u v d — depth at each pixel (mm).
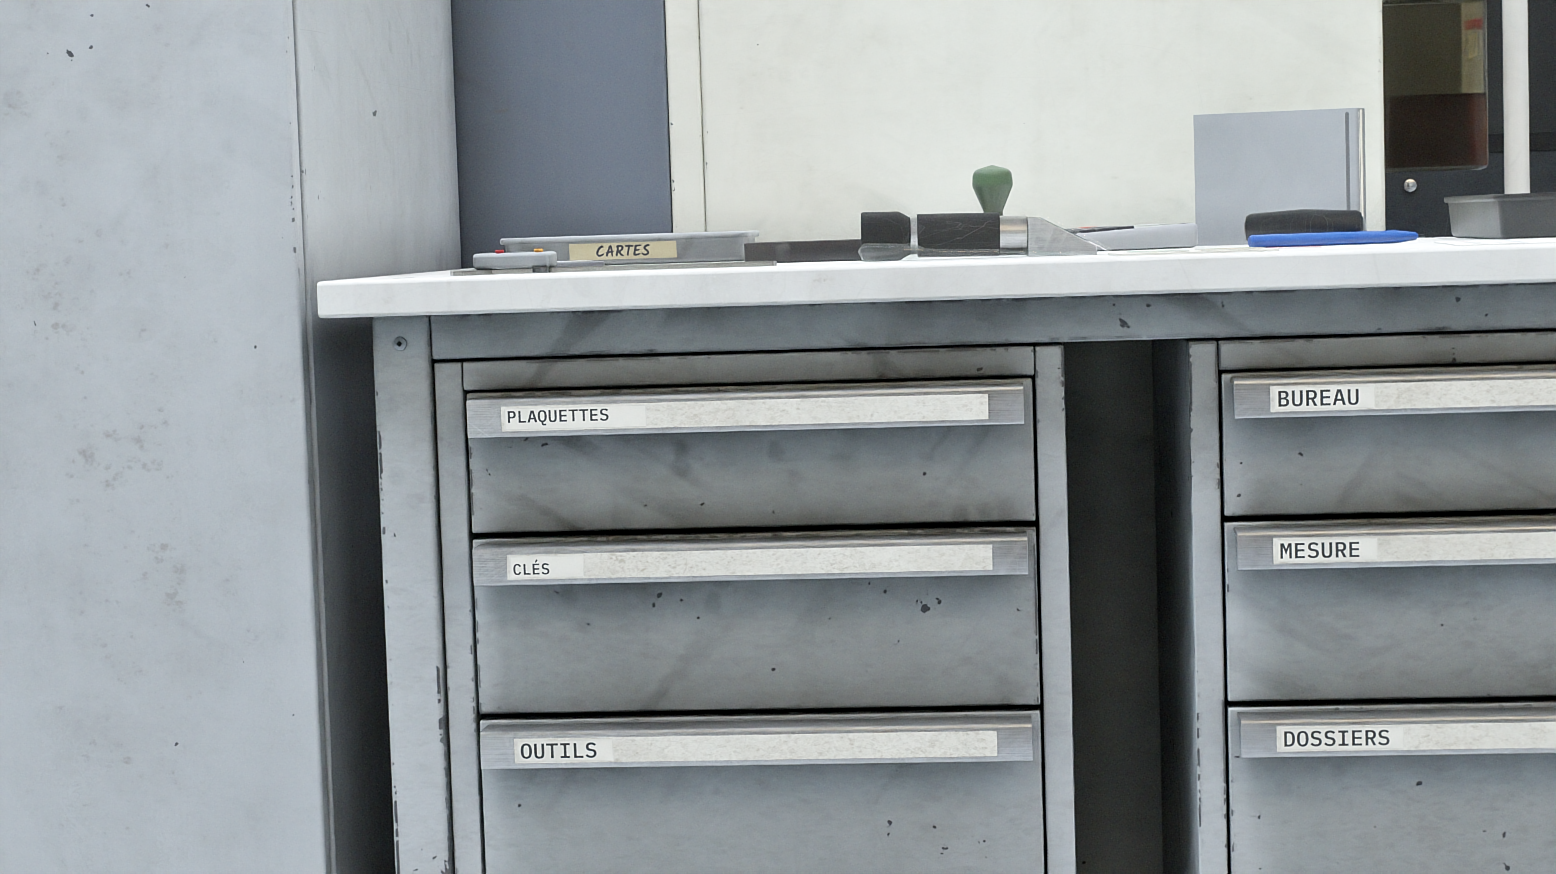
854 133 2466
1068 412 2470
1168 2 2435
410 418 1929
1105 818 2495
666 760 1906
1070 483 2475
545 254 1972
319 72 2002
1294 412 1853
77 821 1982
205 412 1952
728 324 1911
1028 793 1918
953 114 2458
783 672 1926
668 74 2477
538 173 2493
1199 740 1905
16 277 1955
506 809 1950
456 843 1954
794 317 1907
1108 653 2483
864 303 1902
